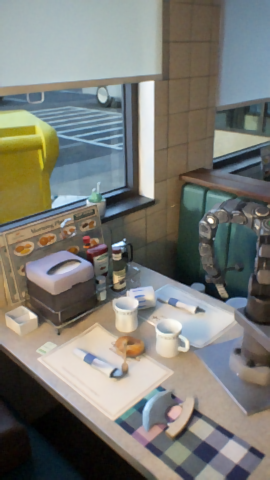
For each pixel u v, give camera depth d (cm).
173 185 217.6
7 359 171.7
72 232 158.6
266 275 113.4
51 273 146.5
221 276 162.5
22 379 180.5
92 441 194.3
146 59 177.3
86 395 119.5
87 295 148.9
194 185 212.3
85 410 114.6
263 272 113.5
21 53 137.8
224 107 225.8
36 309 158.8
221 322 149.8
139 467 100.7
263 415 112.3
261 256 114.6
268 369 119.8
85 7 149.9
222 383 121.4
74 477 128.4
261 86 247.2
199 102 214.0
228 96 226.5
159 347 133.3
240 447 103.4
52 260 150.5
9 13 131.5
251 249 195.0
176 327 135.9
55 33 144.4
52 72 147.7
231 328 146.7
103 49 160.4
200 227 141.9
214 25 205.7
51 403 197.6
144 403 116.4
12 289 152.6
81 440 194.9
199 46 202.2
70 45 149.8
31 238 154.9
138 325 148.9
